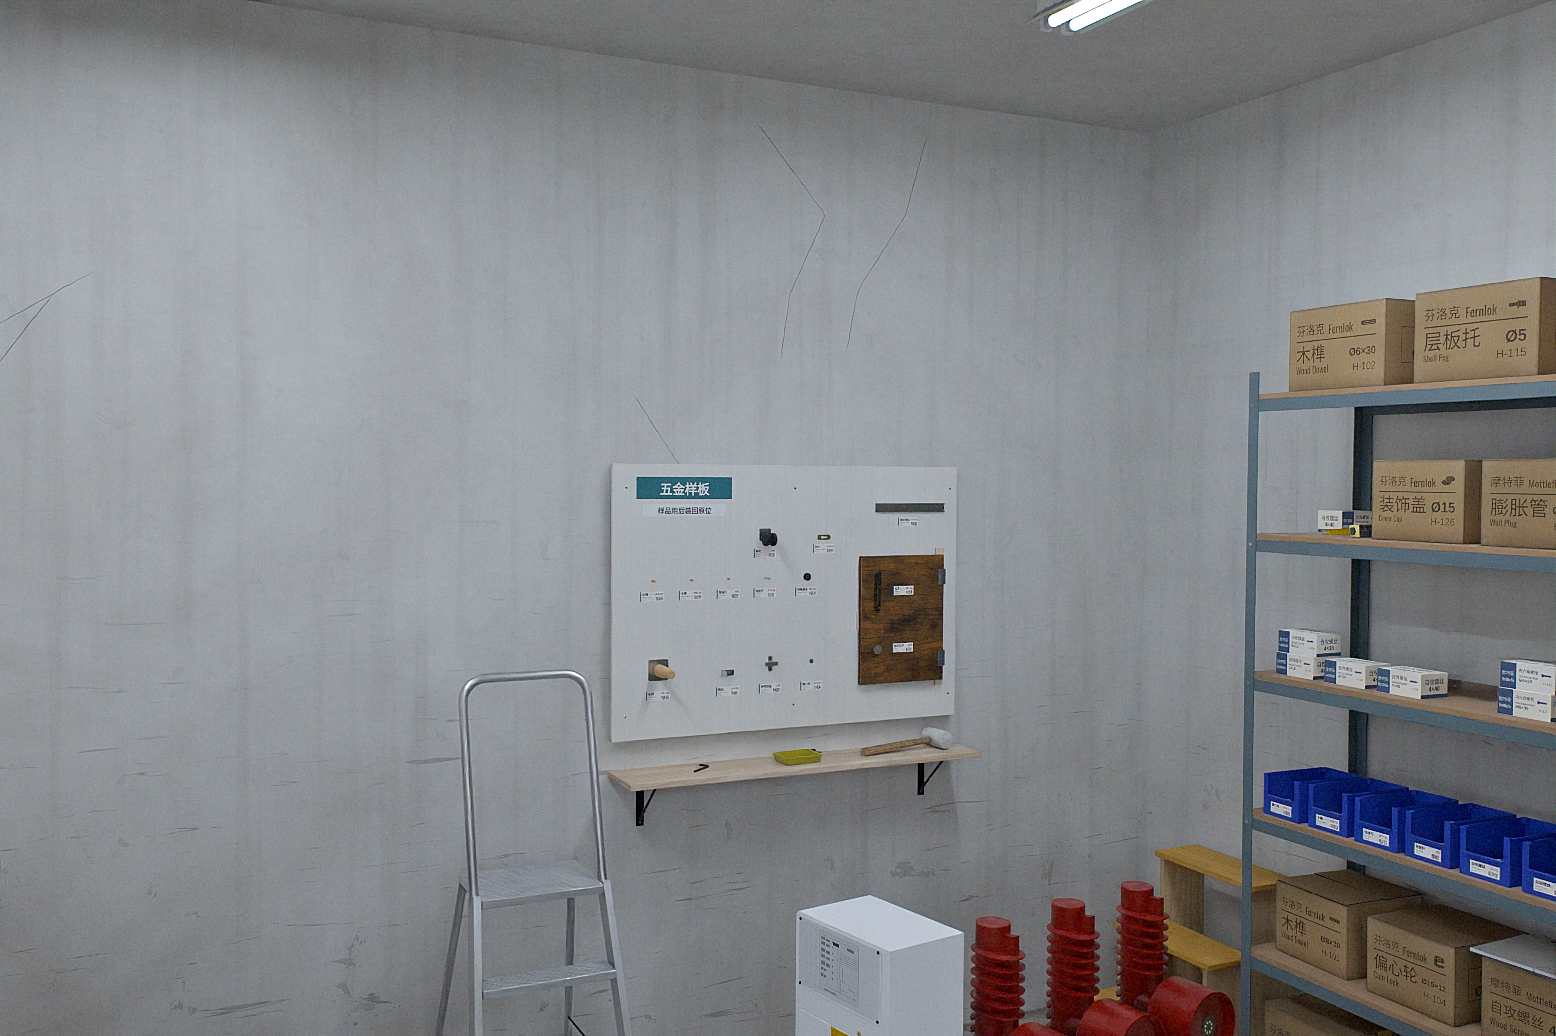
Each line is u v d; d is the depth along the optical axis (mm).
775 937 4236
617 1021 3426
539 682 3890
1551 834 3164
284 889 3611
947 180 4428
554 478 3892
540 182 3852
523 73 3823
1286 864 4241
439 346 3743
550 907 3923
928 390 4419
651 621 3988
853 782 4340
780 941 4244
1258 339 4331
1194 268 4585
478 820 3826
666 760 4063
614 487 3928
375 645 3692
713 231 4081
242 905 3568
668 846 4074
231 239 3511
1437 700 3335
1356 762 3983
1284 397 3664
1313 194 4133
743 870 4182
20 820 3346
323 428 3619
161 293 3445
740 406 4135
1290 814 3673
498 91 3794
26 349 3323
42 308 3335
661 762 4057
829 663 4245
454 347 3761
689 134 4040
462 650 3793
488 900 3327
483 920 3841
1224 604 4467
